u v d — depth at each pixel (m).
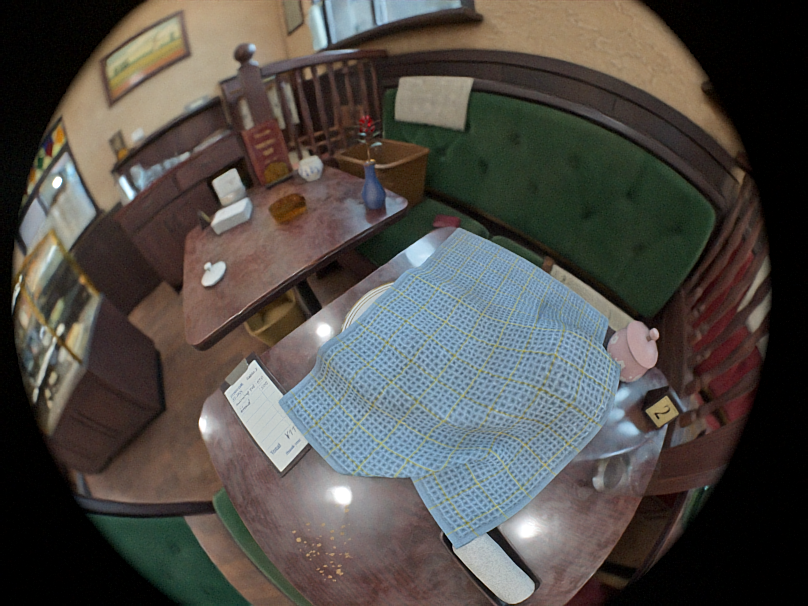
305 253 0.447
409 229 0.817
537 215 0.635
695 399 0.207
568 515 0.123
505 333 0.258
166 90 0.691
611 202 0.419
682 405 0.106
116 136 0.535
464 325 0.291
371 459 0.205
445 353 0.263
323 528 0.157
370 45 0.743
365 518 0.167
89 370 0.325
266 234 0.516
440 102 0.664
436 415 0.217
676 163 0.197
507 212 0.722
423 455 0.201
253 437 0.226
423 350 0.267
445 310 0.310
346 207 0.545
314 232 0.491
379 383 0.246
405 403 0.229
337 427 0.238
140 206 0.825
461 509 0.159
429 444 0.215
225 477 0.186
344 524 0.162
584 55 0.255
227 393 0.264
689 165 0.162
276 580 0.169
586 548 0.076
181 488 0.505
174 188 0.971
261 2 0.623
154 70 0.476
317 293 1.224
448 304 0.313
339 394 0.265
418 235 0.789
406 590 0.097
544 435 0.182
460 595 0.083
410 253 0.416
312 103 1.429
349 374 0.255
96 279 0.872
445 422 0.214
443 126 0.721
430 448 0.210
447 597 0.083
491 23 0.369
